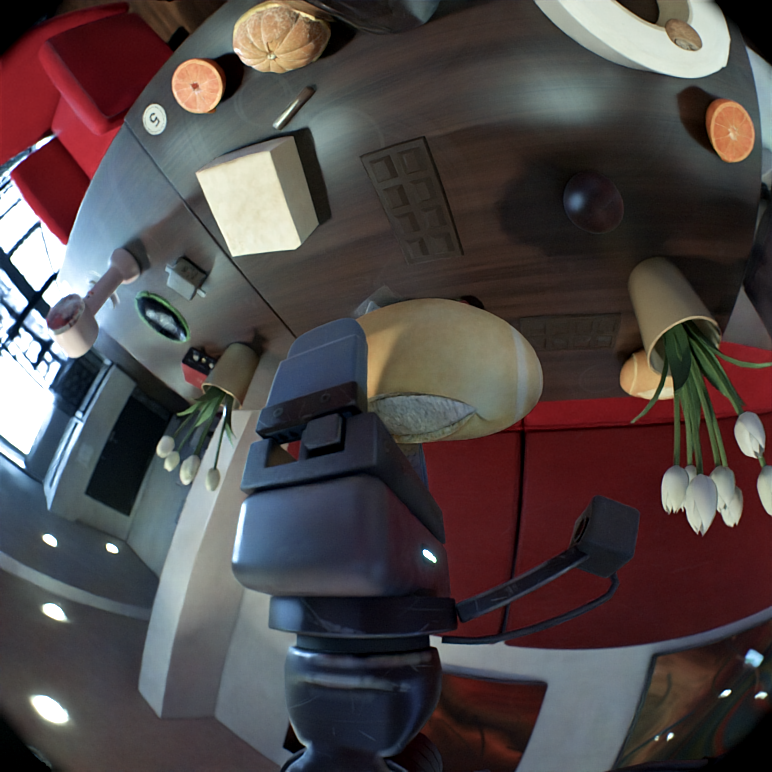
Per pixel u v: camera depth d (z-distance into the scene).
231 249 0.303
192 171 0.260
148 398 4.587
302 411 0.105
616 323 0.308
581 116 0.151
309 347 0.137
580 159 0.183
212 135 0.222
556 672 0.737
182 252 0.373
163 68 0.141
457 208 0.262
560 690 0.675
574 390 0.437
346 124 0.210
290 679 0.068
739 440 0.107
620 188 0.188
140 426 4.403
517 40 0.114
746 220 0.128
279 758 0.744
